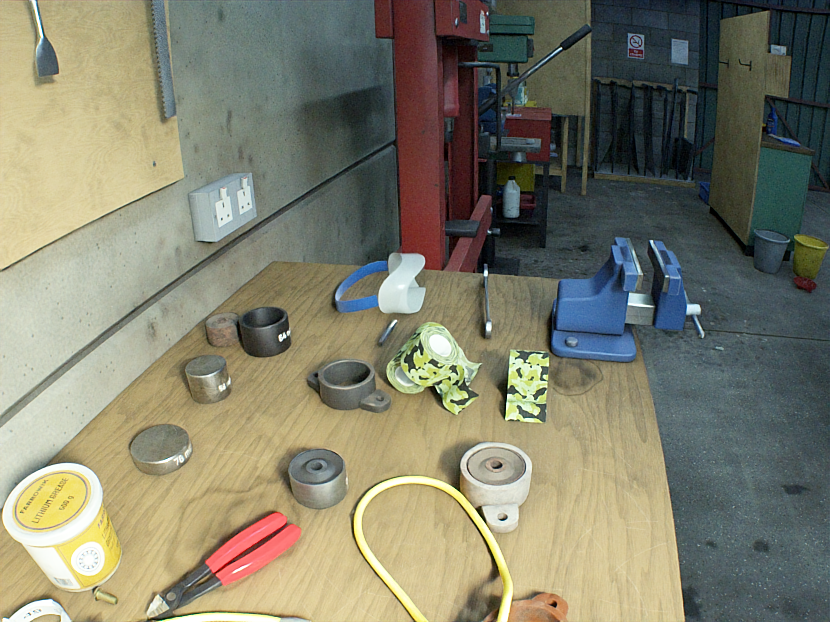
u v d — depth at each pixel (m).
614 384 0.740
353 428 0.676
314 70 1.309
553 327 0.864
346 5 1.448
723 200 4.276
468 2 1.202
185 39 0.799
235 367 0.808
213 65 0.893
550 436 0.648
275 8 1.068
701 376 2.363
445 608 0.440
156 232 0.813
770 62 3.085
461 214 1.901
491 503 0.536
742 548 1.460
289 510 0.551
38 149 0.518
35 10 0.434
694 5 5.278
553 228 4.306
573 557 0.482
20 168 0.496
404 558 0.494
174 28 0.764
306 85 1.277
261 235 1.158
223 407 0.717
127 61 0.636
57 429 0.624
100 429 0.666
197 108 0.871
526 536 0.511
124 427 0.672
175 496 0.563
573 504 0.546
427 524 0.532
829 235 4.318
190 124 0.860
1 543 0.470
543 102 4.949
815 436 1.887
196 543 0.502
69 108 0.553
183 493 0.568
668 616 0.406
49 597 0.419
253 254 1.128
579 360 0.800
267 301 1.014
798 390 2.190
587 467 0.595
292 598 0.450
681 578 1.402
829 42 5.215
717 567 1.413
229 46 0.930
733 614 1.250
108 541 0.450
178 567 0.473
